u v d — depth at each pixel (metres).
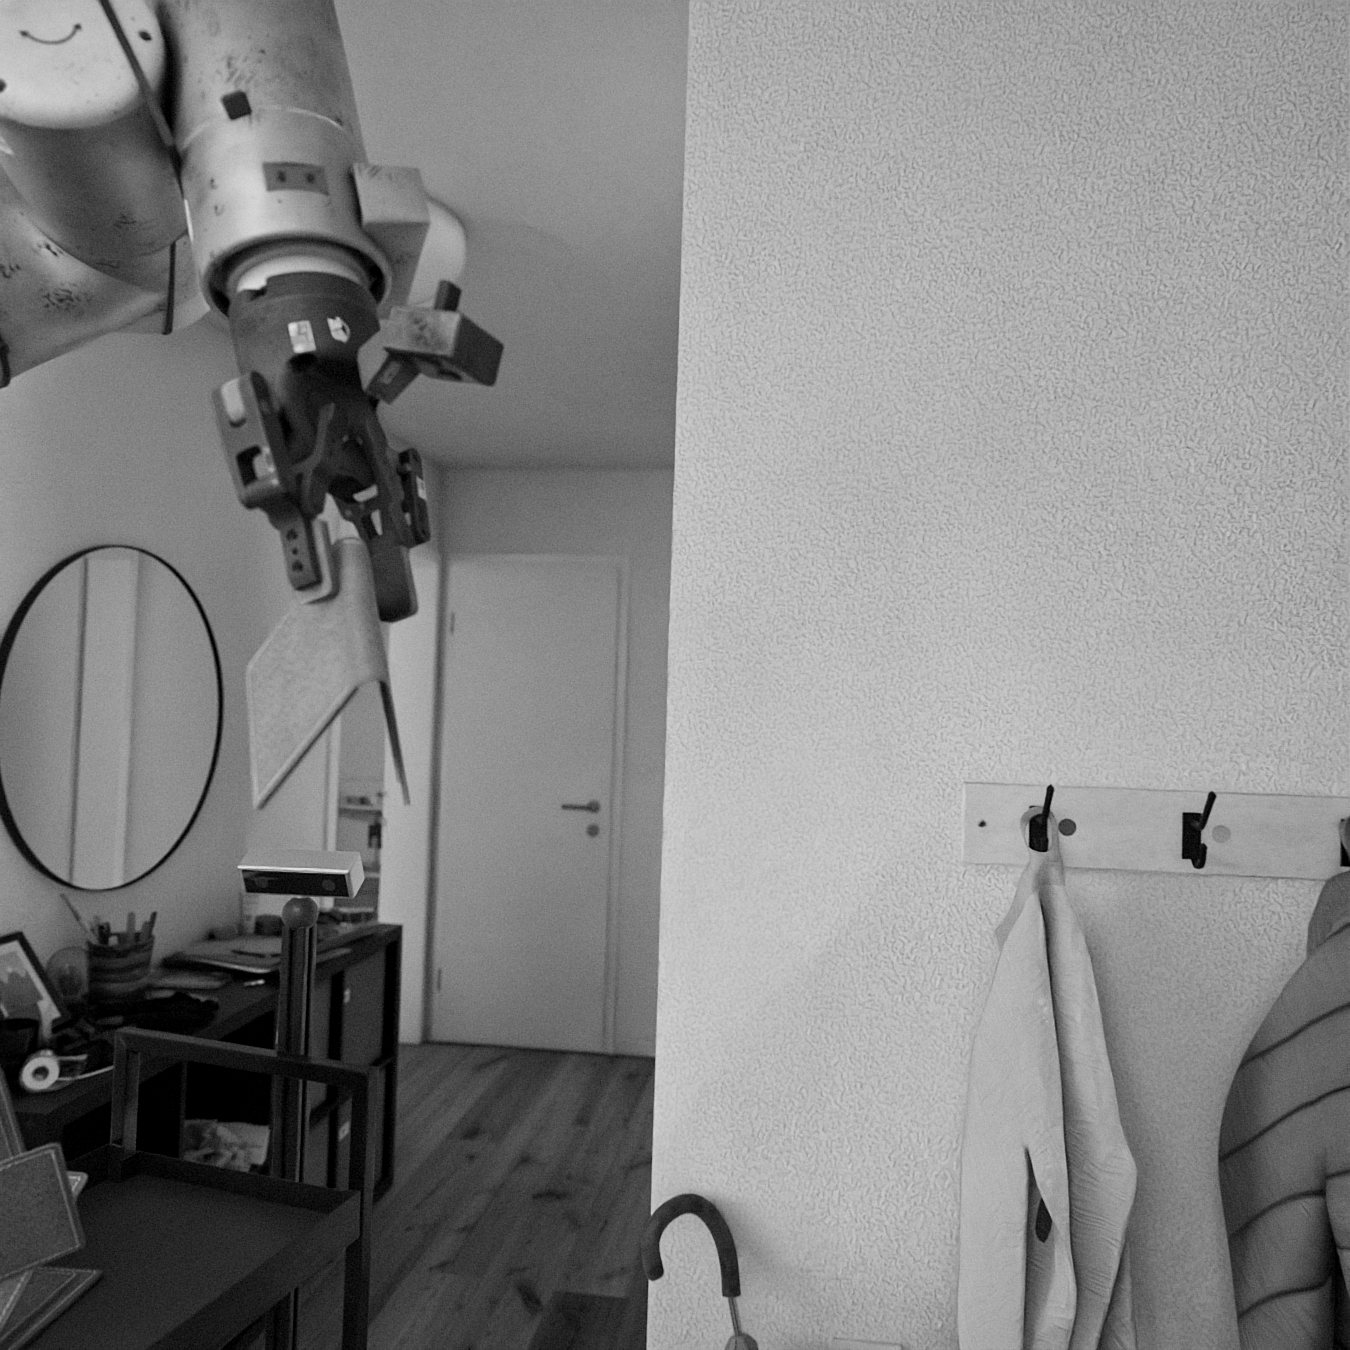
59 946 2.287
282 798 3.229
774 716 1.366
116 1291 0.646
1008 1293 1.179
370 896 5.345
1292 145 1.307
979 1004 1.322
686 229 1.400
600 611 4.371
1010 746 1.327
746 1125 1.354
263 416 0.484
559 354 2.959
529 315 2.663
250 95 0.532
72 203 0.572
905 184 1.366
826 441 1.368
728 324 1.389
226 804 2.922
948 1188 1.320
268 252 0.530
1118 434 1.323
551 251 2.275
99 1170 0.782
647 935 4.332
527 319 2.691
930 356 1.355
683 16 1.479
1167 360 1.318
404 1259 2.713
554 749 4.378
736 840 1.367
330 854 0.835
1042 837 1.262
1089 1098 1.176
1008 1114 1.221
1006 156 1.351
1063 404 1.332
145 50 0.530
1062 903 1.245
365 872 5.385
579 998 4.332
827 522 1.365
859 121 1.376
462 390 3.341
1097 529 1.322
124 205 0.581
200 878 2.808
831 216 1.377
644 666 4.368
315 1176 2.674
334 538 3.525
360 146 0.573
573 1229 2.893
